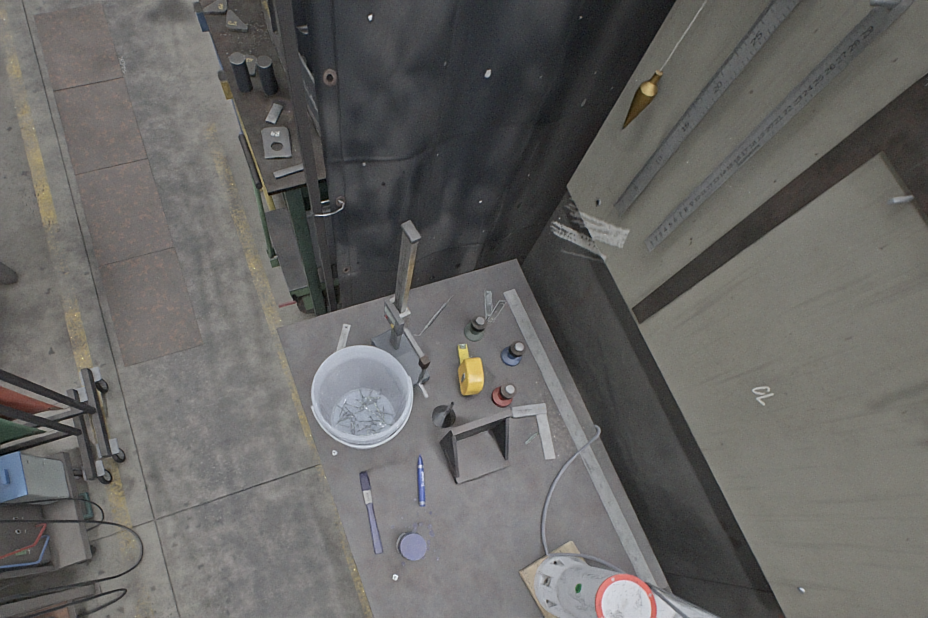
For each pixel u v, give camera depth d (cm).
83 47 210.1
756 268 52.7
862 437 48.0
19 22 211.1
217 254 191.3
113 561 161.2
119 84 206.9
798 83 41.6
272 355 182.8
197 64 212.8
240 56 101.4
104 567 160.6
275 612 161.1
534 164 99.2
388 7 57.9
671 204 60.7
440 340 96.7
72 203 192.0
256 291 188.7
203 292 186.9
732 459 65.2
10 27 210.2
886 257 41.1
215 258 190.8
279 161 104.1
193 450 172.0
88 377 162.1
